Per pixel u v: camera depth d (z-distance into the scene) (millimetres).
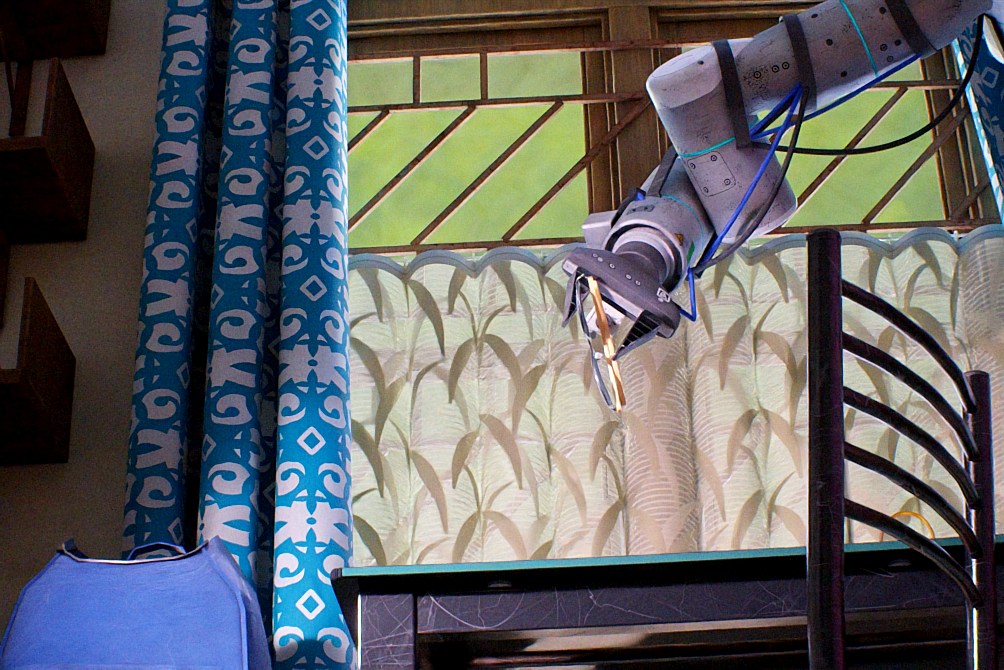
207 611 1975
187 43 2658
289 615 2271
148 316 2469
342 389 2434
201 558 2018
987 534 1593
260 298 2481
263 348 2466
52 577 1994
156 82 2834
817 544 1347
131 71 2846
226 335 2443
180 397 2421
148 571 1994
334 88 2624
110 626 1958
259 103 2605
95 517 2519
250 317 2459
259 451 2399
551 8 2976
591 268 2153
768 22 2981
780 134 2200
